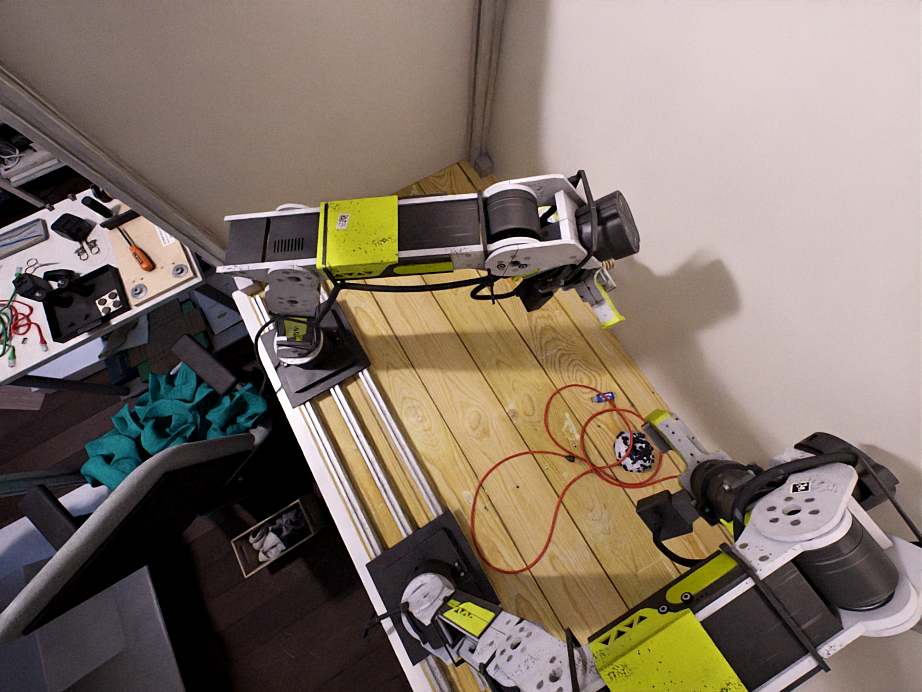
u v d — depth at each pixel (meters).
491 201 0.303
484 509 0.679
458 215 0.306
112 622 1.145
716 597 0.219
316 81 0.548
